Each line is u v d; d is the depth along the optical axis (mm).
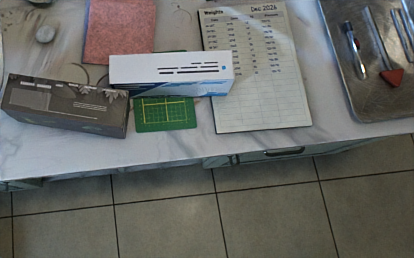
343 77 927
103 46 988
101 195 1702
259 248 1609
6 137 948
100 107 822
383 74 933
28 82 845
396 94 932
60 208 1694
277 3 1001
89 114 818
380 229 1609
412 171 1669
